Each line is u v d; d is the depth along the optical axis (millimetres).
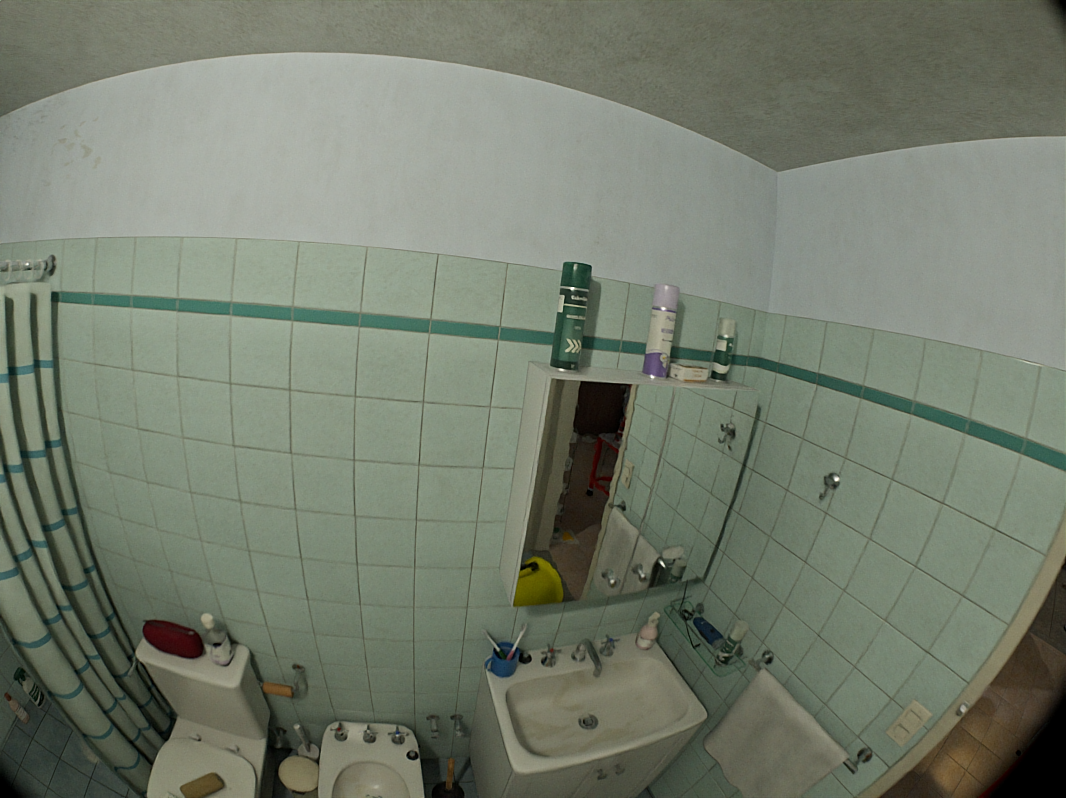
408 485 904
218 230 712
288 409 813
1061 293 193
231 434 790
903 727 286
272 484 830
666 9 466
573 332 820
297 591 887
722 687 904
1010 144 251
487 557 985
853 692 476
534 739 829
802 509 839
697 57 579
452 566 968
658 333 876
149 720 662
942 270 494
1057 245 189
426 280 835
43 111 463
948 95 301
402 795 778
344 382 833
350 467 866
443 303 851
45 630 352
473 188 823
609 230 905
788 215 966
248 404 790
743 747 644
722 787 676
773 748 552
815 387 863
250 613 867
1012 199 284
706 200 950
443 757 1151
